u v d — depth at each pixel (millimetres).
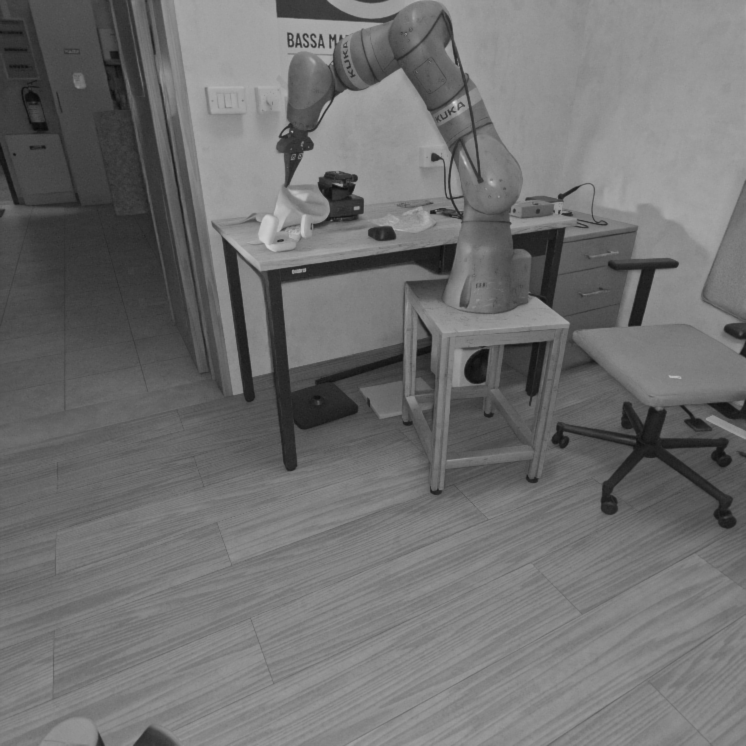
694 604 1371
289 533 1597
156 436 2049
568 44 2348
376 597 1394
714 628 1310
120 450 1970
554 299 2232
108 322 3062
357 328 2473
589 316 2385
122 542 1568
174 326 3006
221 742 1085
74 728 958
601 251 2240
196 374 2496
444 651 1259
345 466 1880
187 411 2208
